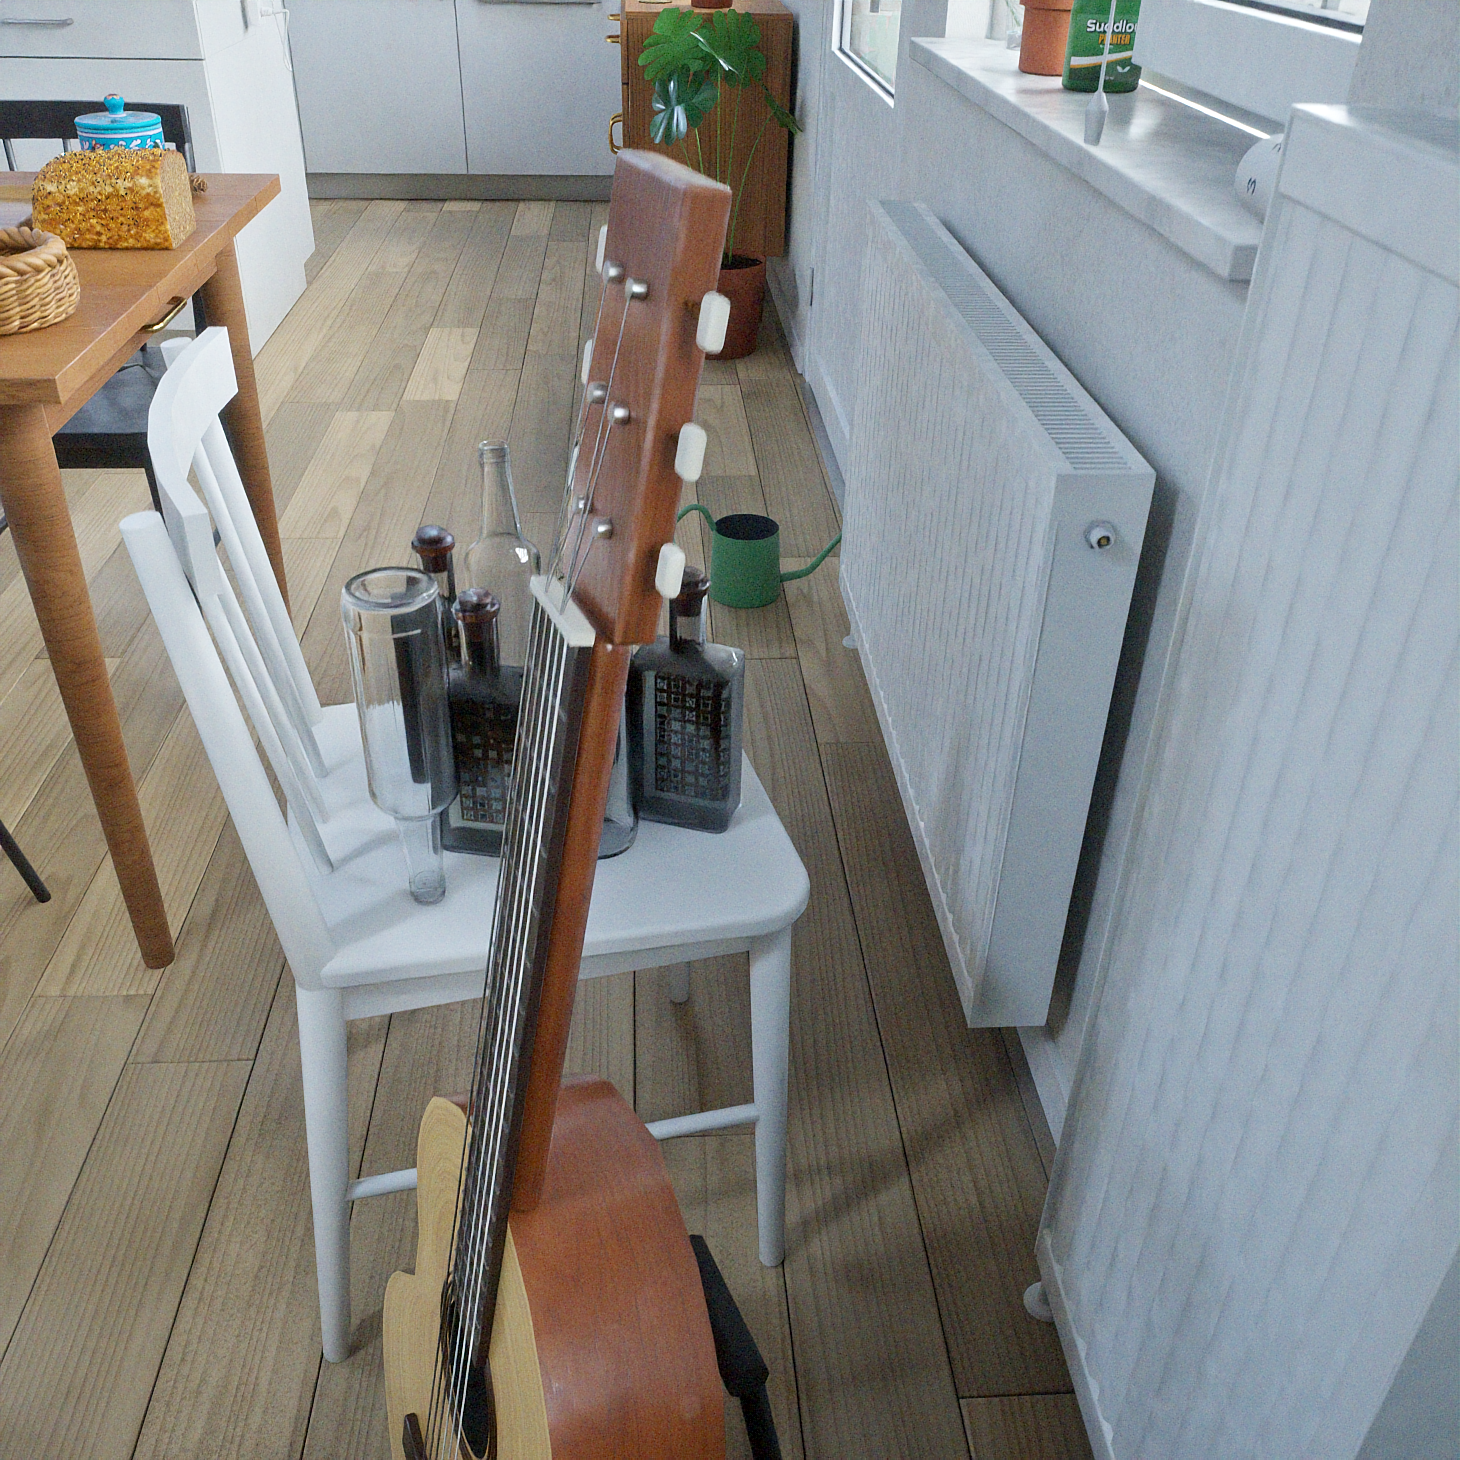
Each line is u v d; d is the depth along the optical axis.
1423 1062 0.577
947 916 1.471
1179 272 1.089
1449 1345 0.588
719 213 0.453
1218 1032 0.783
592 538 0.522
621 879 1.069
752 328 3.636
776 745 2.058
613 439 0.514
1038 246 1.466
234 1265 1.284
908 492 1.649
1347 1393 0.644
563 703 0.545
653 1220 0.707
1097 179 1.131
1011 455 1.186
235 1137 1.412
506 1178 0.667
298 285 4.055
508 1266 0.688
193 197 1.779
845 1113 1.456
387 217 4.972
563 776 0.556
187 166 2.054
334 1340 1.187
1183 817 0.828
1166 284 1.116
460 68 4.973
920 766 1.610
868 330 1.926
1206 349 1.040
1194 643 0.807
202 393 1.026
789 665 2.264
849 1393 1.190
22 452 1.263
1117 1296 0.966
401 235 4.743
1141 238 1.169
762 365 3.605
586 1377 0.655
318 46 4.886
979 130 1.706
